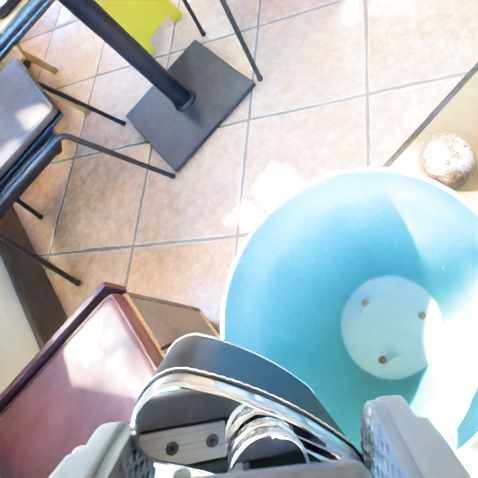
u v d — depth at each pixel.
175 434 0.101
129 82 1.818
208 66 1.614
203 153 1.500
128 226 1.519
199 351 0.142
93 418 0.757
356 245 0.337
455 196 0.235
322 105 1.369
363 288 0.356
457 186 0.351
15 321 1.306
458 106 0.386
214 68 1.597
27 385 0.864
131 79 1.820
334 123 1.323
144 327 0.845
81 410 0.771
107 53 1.963
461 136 0.375
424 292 0.336
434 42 1.283
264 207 1.316
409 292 0.341
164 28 1.855
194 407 0.103
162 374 0.110
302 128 1.366
